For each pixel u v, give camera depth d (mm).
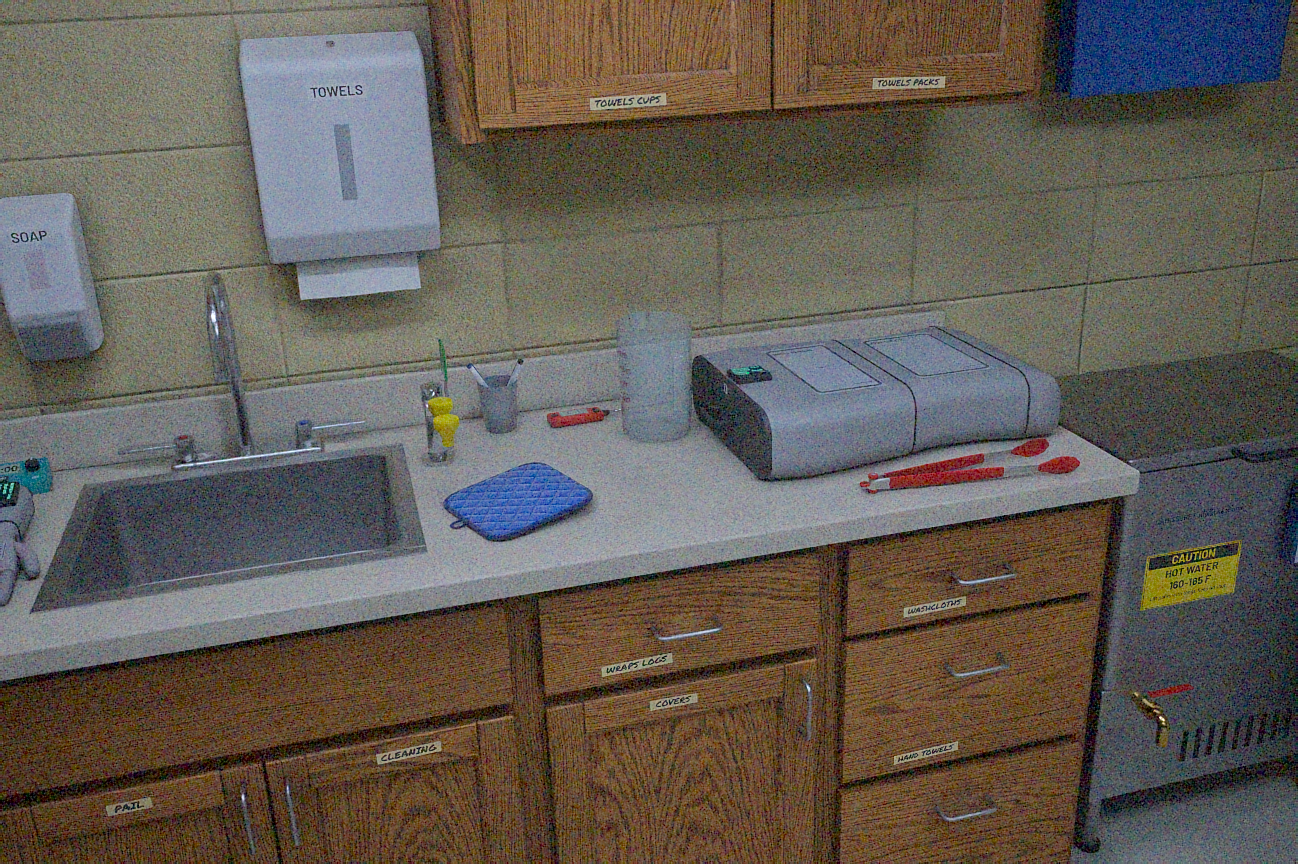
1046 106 2301
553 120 1732
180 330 2009
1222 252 2528
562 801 1799
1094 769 2235
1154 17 2146
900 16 1828
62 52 1823
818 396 1874
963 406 1926
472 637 1662
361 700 1649
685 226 2187
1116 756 2239
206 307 1772
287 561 2047
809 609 1801
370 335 2099
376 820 1732
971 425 1942
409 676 1657
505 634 1675
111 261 1943
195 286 1992
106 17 1823
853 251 2296
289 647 1593
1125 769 2257
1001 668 1895
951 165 2289
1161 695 2149
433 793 1743
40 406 1991
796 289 2291
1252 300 2593
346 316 2076
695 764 1854
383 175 1900
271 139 1837
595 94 1736
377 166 1893
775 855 1963
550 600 1676
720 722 1839
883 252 2314
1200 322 2575
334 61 1829
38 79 1826
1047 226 2392
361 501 2052
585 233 2141
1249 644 2226
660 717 1795
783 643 1810
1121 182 2403
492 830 1783
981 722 1973
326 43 1858
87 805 1593
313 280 1981
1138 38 2149
